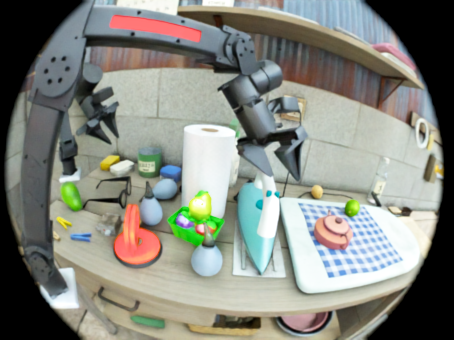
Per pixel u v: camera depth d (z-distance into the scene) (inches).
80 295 18.66
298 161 12.81
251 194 20.51
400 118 24.55
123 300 14.04
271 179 17.95
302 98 26.13
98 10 4.91
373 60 17.24
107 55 24.91
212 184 18.89
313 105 26.34
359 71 23.11
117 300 14.35
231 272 14.94
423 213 30.30
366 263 13.83
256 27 19.93
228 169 19.57
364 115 25.73
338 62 23.38
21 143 29.64
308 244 16.85
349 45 16.27
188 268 14.79
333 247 15.93
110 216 17.19
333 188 31.27
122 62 25.64
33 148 5.53
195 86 26.75
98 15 5.06
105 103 28.30
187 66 25.59
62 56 4.62
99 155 32.24
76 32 4.50
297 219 20.55
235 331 25.70
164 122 29.15
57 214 16.46
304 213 21.66
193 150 17.74
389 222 20.16
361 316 24.88
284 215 21.17
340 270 13.50
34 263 6.06
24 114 28.69
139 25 6.60
